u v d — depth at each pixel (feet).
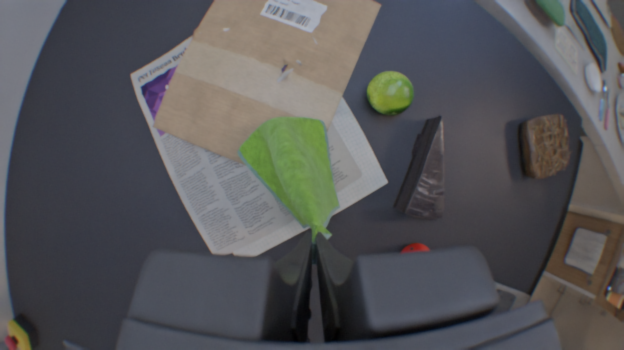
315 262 0.446
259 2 0.918
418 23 1.025
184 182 0.980
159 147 0.947
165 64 0.917
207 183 0.992
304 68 0.974
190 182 0.983
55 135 0.859
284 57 0.962
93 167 0.916
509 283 1.243
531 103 1.143
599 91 1.188
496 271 1.213
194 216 0.999
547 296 5.028
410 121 1.064
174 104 0.930
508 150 1.144
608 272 1.952
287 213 1.040
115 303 0.985
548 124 1.024
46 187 0.874
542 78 1.143
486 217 1.161
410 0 1.009
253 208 1.023
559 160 1.055
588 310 3.930
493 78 1.096
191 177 0.982
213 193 0.998
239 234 1.026
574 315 4.327
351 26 0.981
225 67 0.934
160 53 0.910
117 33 0.859
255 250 1.042
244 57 0.939
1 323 0.703
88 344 0.977
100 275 0.963
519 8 1.117
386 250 1.108
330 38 0.978
